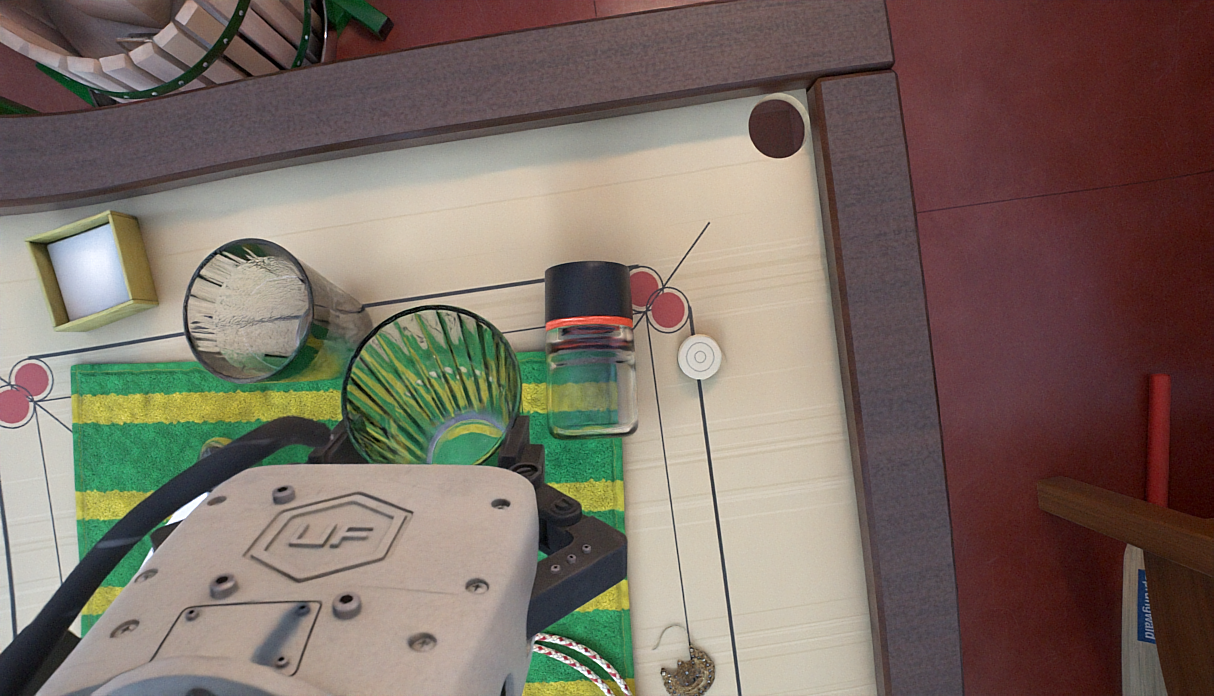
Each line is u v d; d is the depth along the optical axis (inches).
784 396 19.26
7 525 19.44
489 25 44.80
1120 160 44.82
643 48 18.21
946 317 45.11
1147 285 45.00
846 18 18.17
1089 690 45.64
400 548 6.63
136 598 5.90
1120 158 44.82
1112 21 44.62
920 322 18.34
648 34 18.20
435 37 44.83
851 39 18.18
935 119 44.82
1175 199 44.86
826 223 18.81
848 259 18.31
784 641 19.42
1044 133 44.80
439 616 5.81
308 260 19.23
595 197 19.16
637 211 19.16
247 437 4.37
